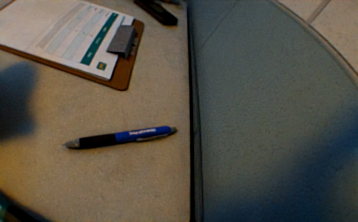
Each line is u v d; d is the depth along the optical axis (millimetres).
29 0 230
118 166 179
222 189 180
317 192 89
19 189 106
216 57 304
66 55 215
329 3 111
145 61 306
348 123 84
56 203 122
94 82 224
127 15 363
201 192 209
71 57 218
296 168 114
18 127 135
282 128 141
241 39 249
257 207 131
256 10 233
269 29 195
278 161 132
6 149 116
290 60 153
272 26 190
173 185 199
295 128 128
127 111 227
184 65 363
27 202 105
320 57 119
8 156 114
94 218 134
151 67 305
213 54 319
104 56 253
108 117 207
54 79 191
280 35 174
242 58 232
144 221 157
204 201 197
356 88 82
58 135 160
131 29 317
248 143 173
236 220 144
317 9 126
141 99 251
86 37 257
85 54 235
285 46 163
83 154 165
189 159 233
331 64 107
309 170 103
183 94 306
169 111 266
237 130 195
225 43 291
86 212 134
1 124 123
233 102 219
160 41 374
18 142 128
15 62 166
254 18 232
